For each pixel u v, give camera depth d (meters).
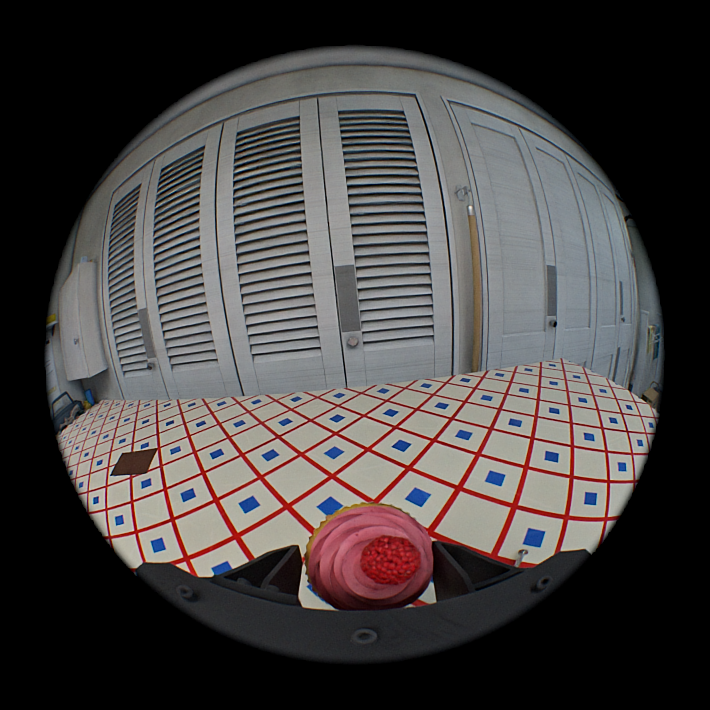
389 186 0.662
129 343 0.760
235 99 0.468
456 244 0.705
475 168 0.620
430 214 0.676
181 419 0.486
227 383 0.812
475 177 0.632
